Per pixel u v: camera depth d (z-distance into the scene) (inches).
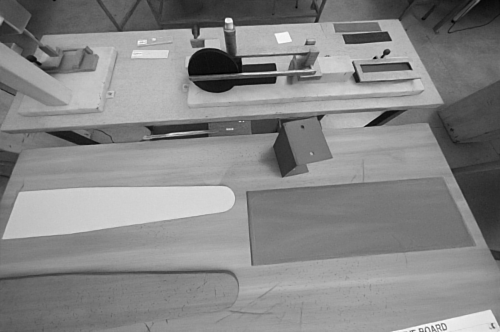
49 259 13.95
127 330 12.47
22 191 15.75
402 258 14.11
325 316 12.81
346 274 13.71
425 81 19.29
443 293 13.33
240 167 16.63
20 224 14.52
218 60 13.70
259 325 12.61
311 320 12.73
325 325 12.63
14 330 11.89
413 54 20.65
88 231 14.66
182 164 16.70
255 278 13.59
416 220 15.08
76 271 13.68
